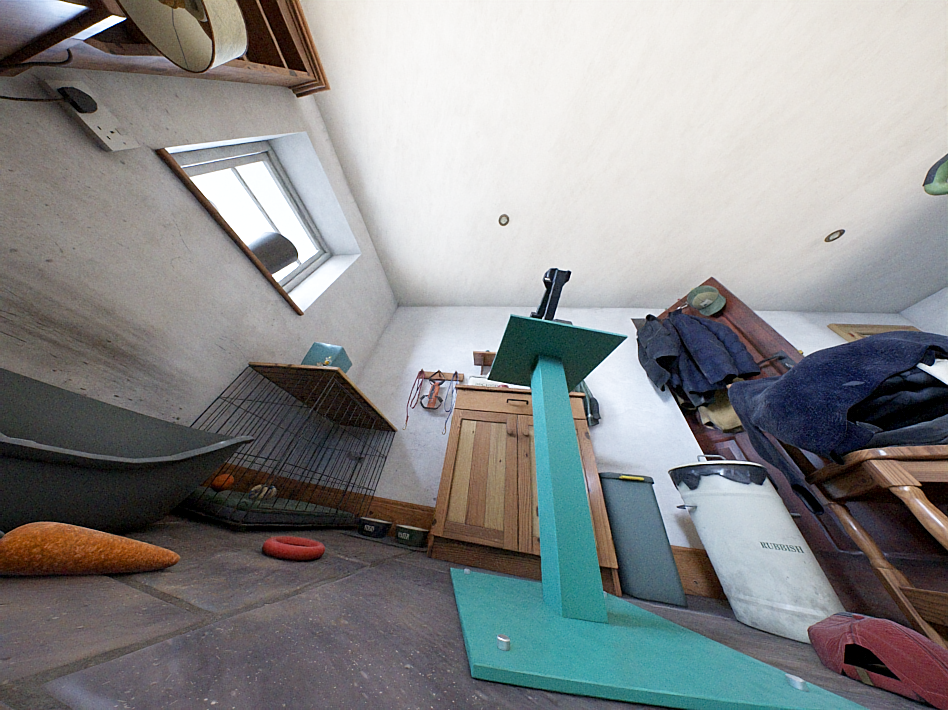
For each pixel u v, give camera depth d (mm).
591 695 222
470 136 1357
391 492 1313
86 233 597
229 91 897
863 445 557
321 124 1378
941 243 1354
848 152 1133
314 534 813
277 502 950
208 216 870
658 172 1350
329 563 515
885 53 884
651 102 1129
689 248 1664
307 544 572
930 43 843
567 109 1202
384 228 1913
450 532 831
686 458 1252
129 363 693
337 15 1049
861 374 590
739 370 1138
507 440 1042
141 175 688
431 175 1554
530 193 1554
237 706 148
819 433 625
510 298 2314
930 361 510
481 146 1389
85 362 610
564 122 1245
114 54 526
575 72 1093
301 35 983
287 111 1153
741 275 1753
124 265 670
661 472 1222
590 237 1723
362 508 1254
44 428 519
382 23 1053
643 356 1684
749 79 1013
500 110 1246
